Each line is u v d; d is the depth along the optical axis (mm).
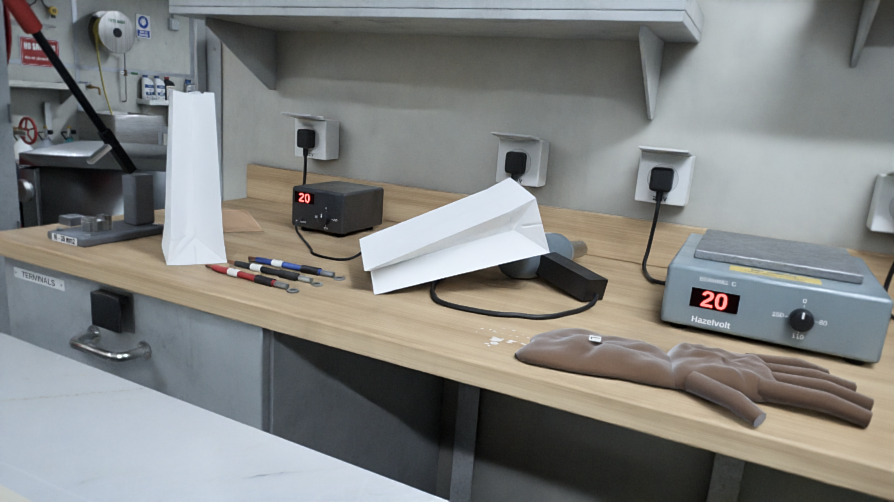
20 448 633
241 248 1046
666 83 1093
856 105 980
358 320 753
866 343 714
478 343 709
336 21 1153
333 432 1016
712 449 571
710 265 795
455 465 1363
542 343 677
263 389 844
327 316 758
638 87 1114
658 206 1066
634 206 1153
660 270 1115
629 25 919
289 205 1469
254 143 1514
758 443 553
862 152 988
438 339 712
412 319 771
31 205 2483
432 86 1286
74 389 760
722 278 768
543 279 997
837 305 720
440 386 1378
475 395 1311
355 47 1348
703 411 585
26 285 1031
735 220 1084
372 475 633
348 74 1367
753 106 1042
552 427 1302
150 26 5832
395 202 1353
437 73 1276
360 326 734
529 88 1200
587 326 794
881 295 711
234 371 856
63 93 5161
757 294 754
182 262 926
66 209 2515
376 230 1267
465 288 917
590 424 1265
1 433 657
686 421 577
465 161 1283
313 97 1417
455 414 1400
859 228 1007
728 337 793
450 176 1304
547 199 1222
